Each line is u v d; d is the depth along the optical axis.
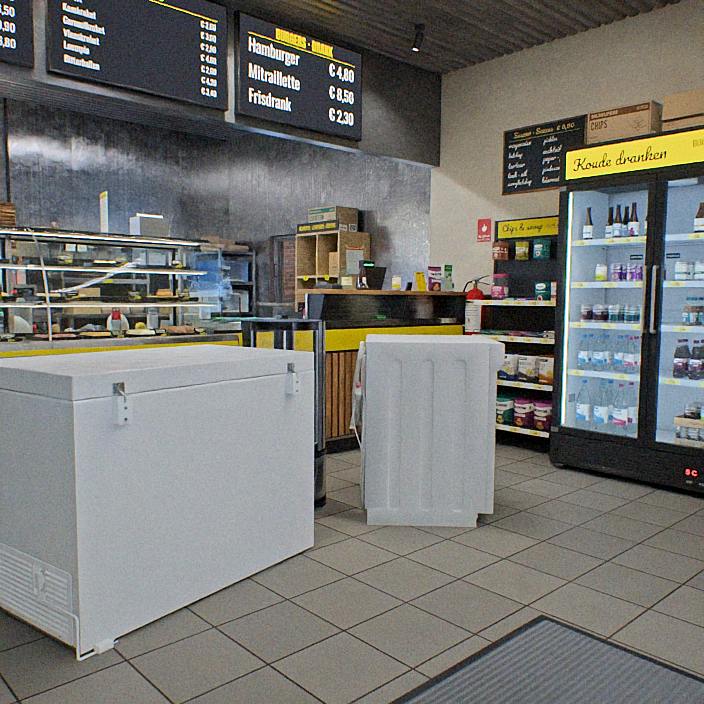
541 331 4.972
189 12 3.947
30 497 2.112
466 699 1.796
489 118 5.254
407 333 4.996
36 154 6.538
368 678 1.901
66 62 3.497
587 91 4.651
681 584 2.544
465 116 5.422
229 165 7.983
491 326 5.344
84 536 1.986
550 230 4.861
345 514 3.332
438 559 2.768
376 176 6.196
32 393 2.079
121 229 7.167
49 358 2.435
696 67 4.126
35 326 5.938
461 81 5.433
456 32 4.676
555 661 1.989
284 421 2.683
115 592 2.084
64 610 2.000
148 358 2.463
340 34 4.727
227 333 3.950
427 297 5.305
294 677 1.904
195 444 2.313
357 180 6.385
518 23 4.514
